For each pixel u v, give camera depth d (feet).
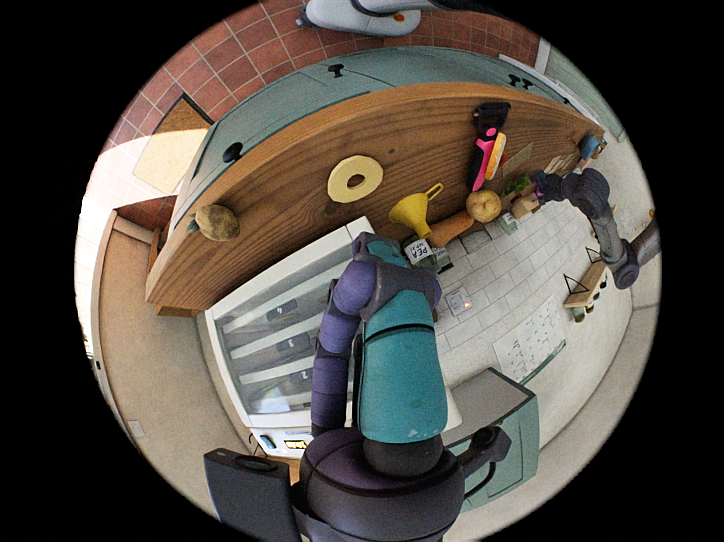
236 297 0.726
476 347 1.824
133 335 0.924
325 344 0.169
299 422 0.547
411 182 0.688
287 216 0.572
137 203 1.119
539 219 1.948
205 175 0.654
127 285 1.050
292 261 0.705
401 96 0.320
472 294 1.958
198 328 2.636
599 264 1.255
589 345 1.244
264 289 0.713
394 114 0.352
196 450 0.804
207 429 1.414
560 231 1.820
